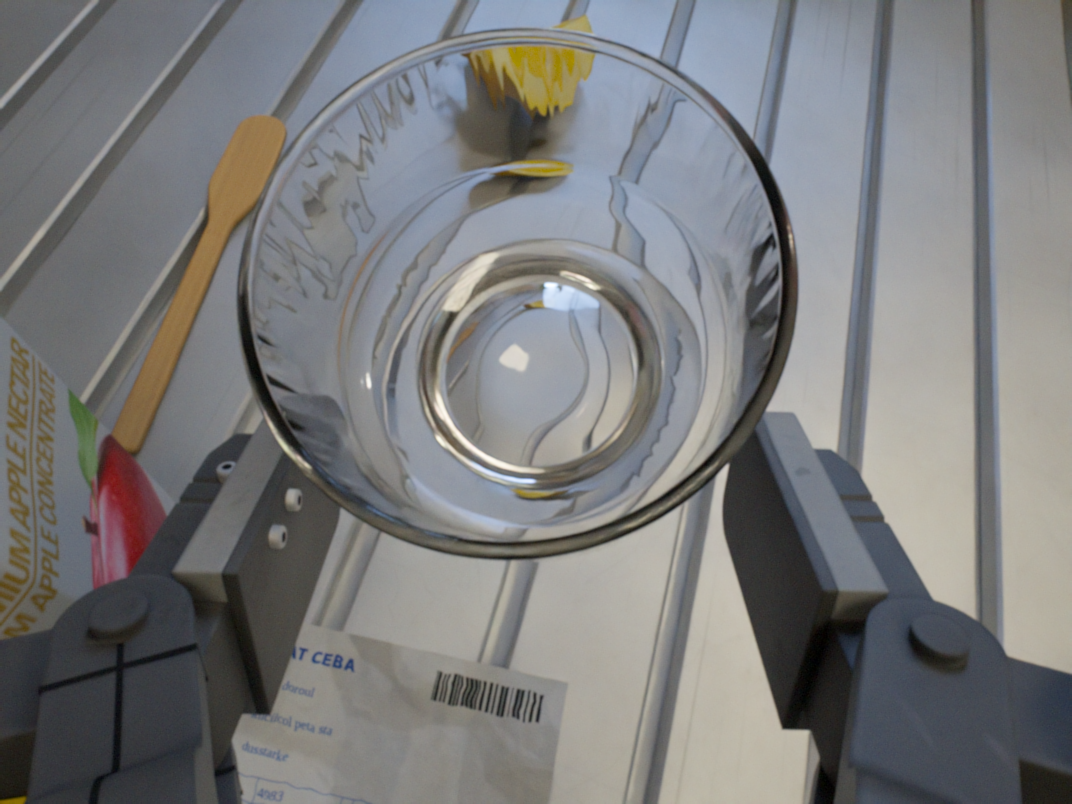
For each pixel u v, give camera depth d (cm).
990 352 33.5
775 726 25.1
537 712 24.5
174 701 6.2
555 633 25.8
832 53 41.6
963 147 39.1
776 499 9.1
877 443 30.5
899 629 7.0
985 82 42.1
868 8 43.9
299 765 23.1
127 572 17.5
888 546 8.7
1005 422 31.5
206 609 7.7
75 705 6.2
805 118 39.0
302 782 22.9
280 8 39.0
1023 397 32.2
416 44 38.7
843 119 39.2
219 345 29.6
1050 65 43.1
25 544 12.8
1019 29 44.4
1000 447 30.9
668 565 27.3
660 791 23.8
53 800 5.0
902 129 39.3
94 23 38.3
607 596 26.5
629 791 24.8
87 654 6.6
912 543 28.6
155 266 31.0
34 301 29.7
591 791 23.6
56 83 35.1
